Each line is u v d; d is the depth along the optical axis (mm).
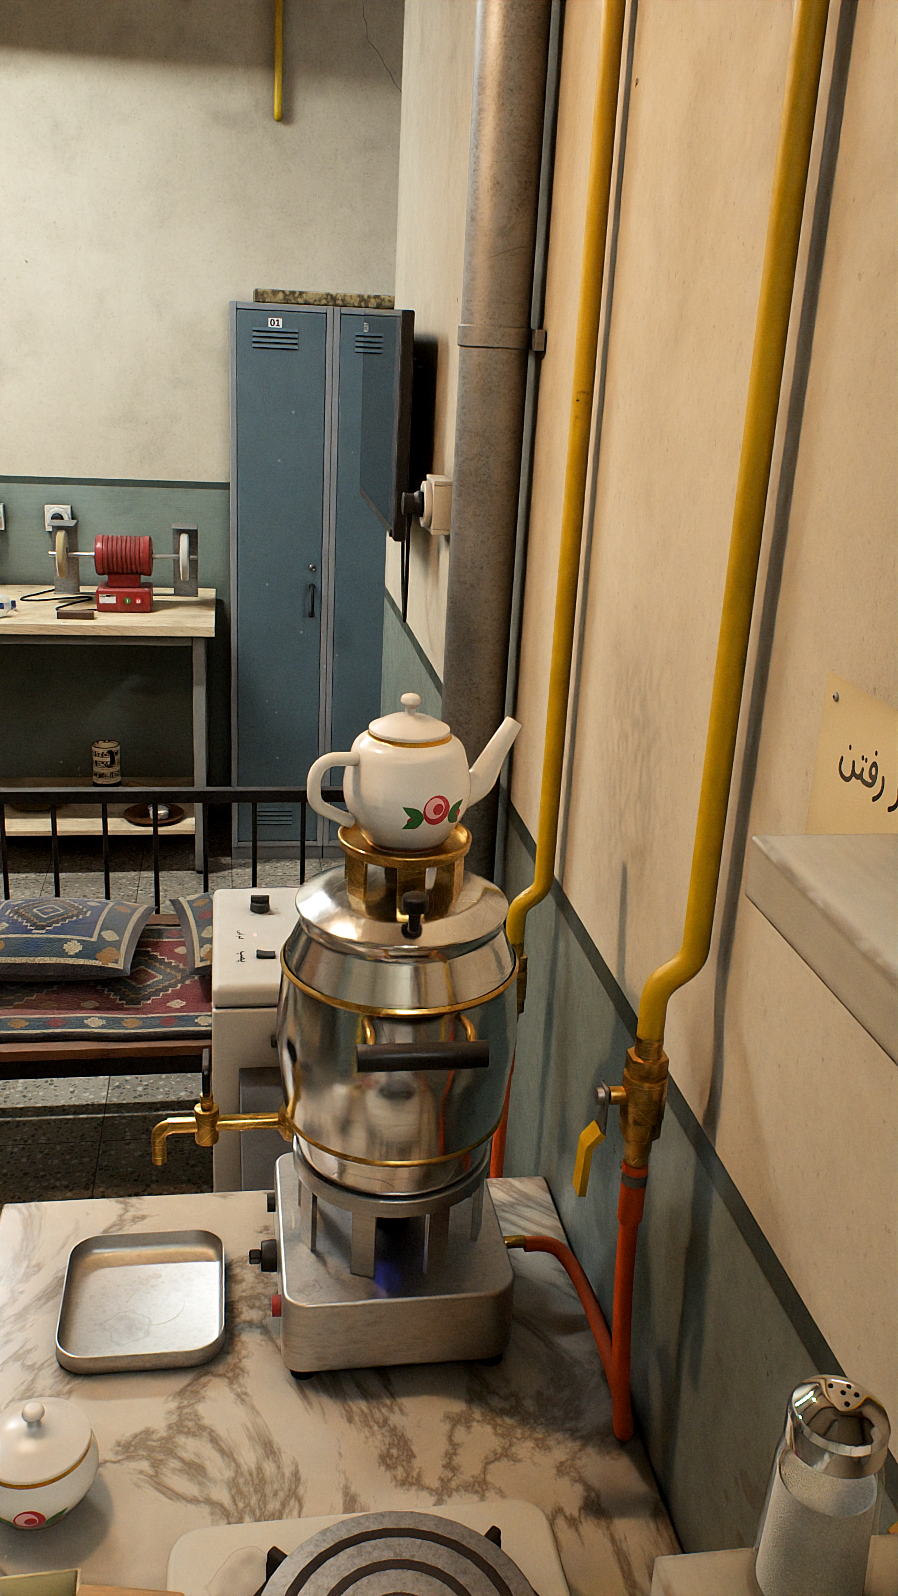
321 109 4271
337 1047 1110
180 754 4909
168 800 3019
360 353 4093
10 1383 1175
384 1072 1104
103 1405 1156
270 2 4150
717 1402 977
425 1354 1196
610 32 1154
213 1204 1423
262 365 4062
